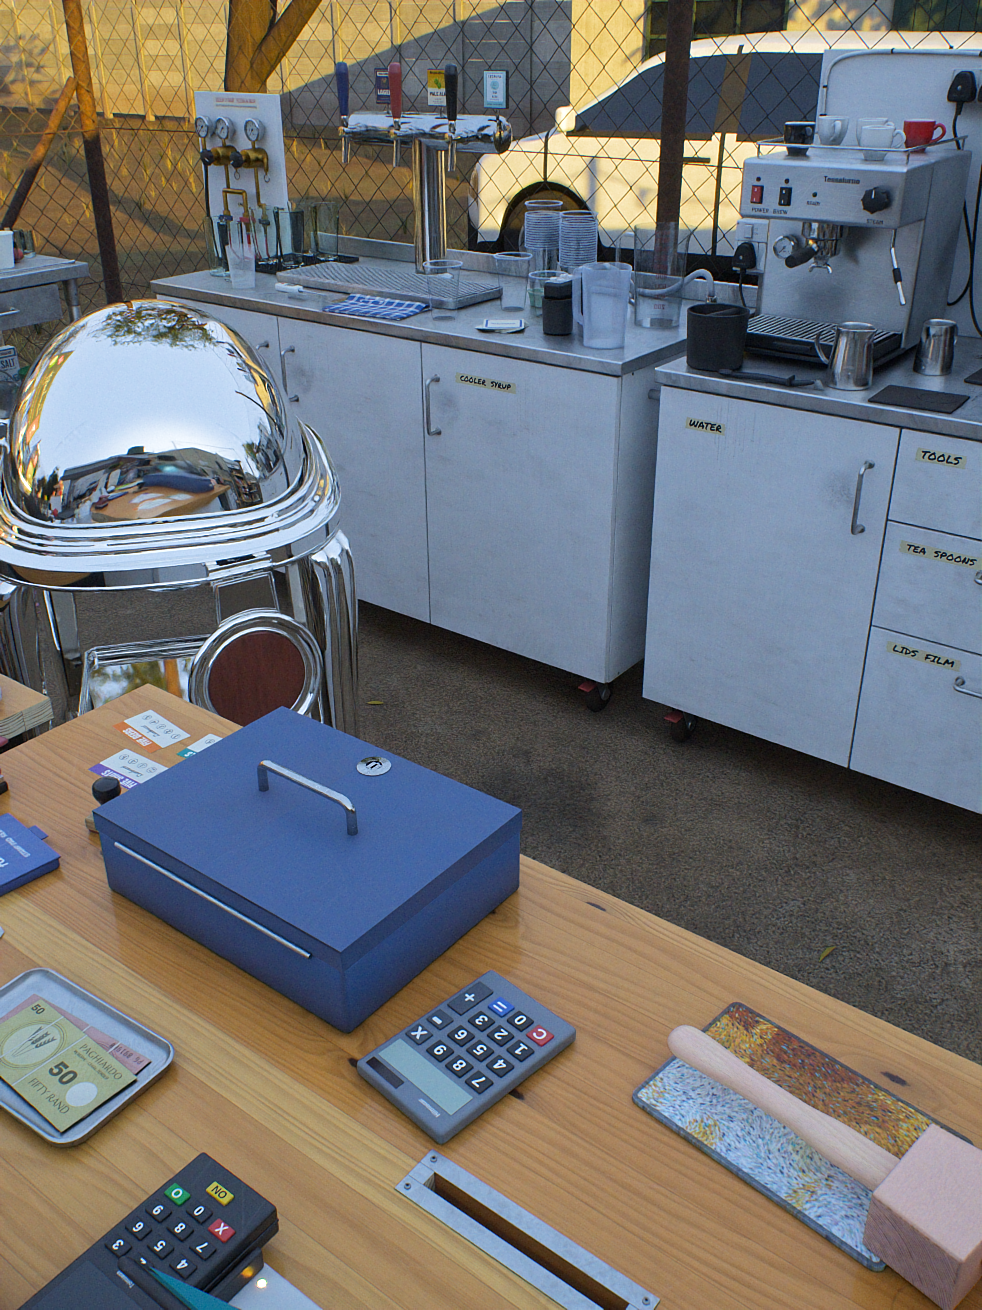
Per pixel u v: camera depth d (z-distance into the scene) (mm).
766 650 2536
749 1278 829
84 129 4298
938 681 2322
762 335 2460
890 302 2448
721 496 2465
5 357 3952
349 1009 1016
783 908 2333
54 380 1837
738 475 2423
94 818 1166
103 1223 872
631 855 2484
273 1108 961
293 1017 1048
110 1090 973
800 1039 1015
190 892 1102
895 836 2535
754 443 2375
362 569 3230
